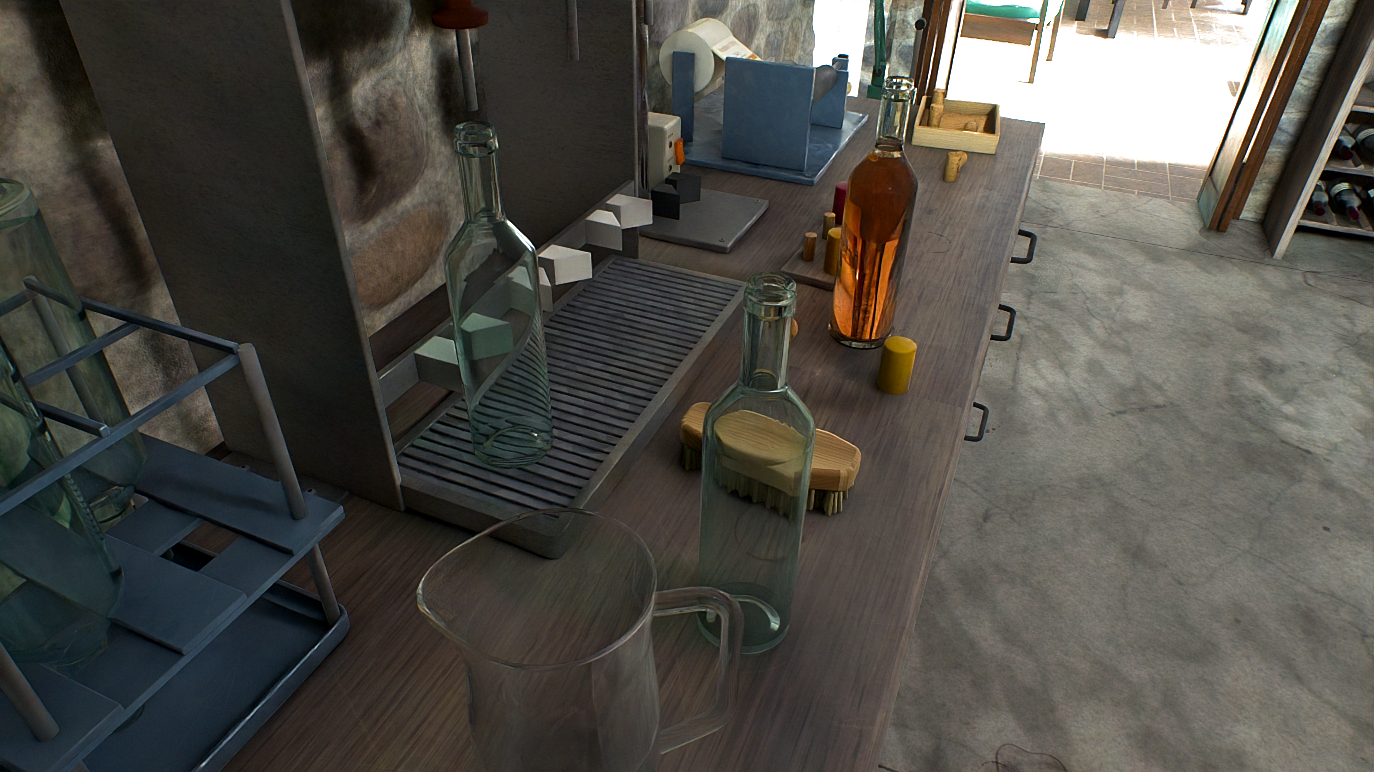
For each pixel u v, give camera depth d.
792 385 0.941
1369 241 3.291
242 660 0.632
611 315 1.001
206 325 0.735
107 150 0.691
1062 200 3.564
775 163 1.437
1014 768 1.494
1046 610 1.783
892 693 0.627
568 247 0.937
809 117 1.374
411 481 0.754
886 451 0.851
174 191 0.657
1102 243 3.233
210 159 0.622
